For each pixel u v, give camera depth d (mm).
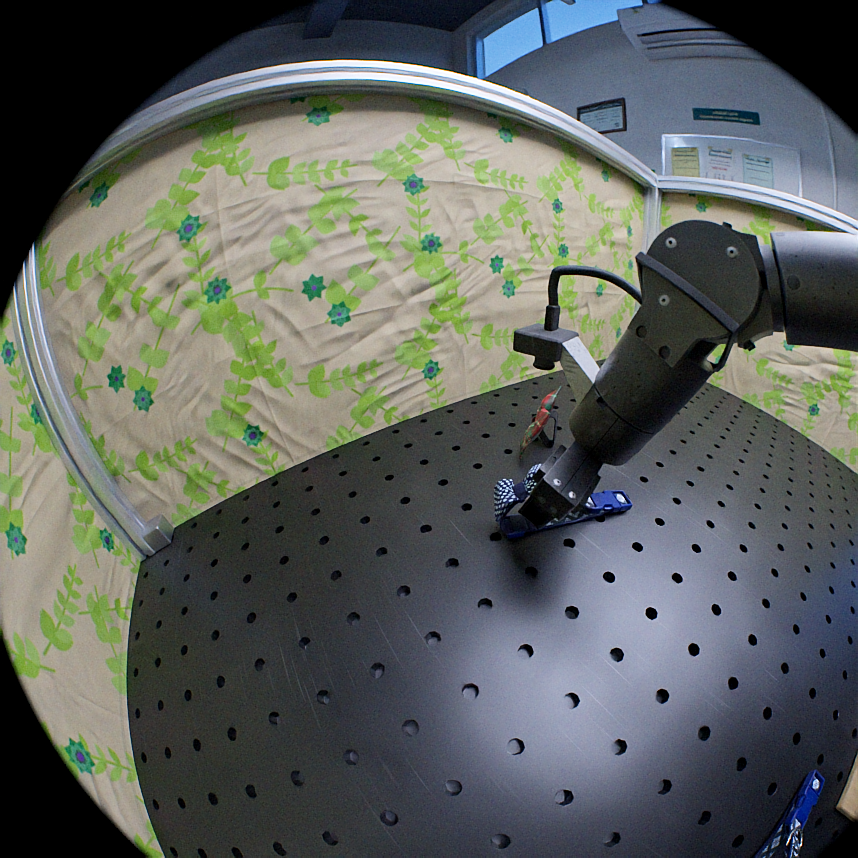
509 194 331
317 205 212
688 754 109
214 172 102
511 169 301
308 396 349
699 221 69
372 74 91
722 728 115
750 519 270
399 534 286
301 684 163
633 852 60
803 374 392
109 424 157
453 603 227
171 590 203
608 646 189
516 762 129
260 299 241
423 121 191
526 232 392
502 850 78
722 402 540
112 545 169
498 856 74
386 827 87
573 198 388
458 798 110
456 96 167
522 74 639
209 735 104
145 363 172
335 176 198
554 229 415
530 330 180
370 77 94
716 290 80
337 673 175
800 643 140
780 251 52
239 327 242
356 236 266
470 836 87
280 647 184
